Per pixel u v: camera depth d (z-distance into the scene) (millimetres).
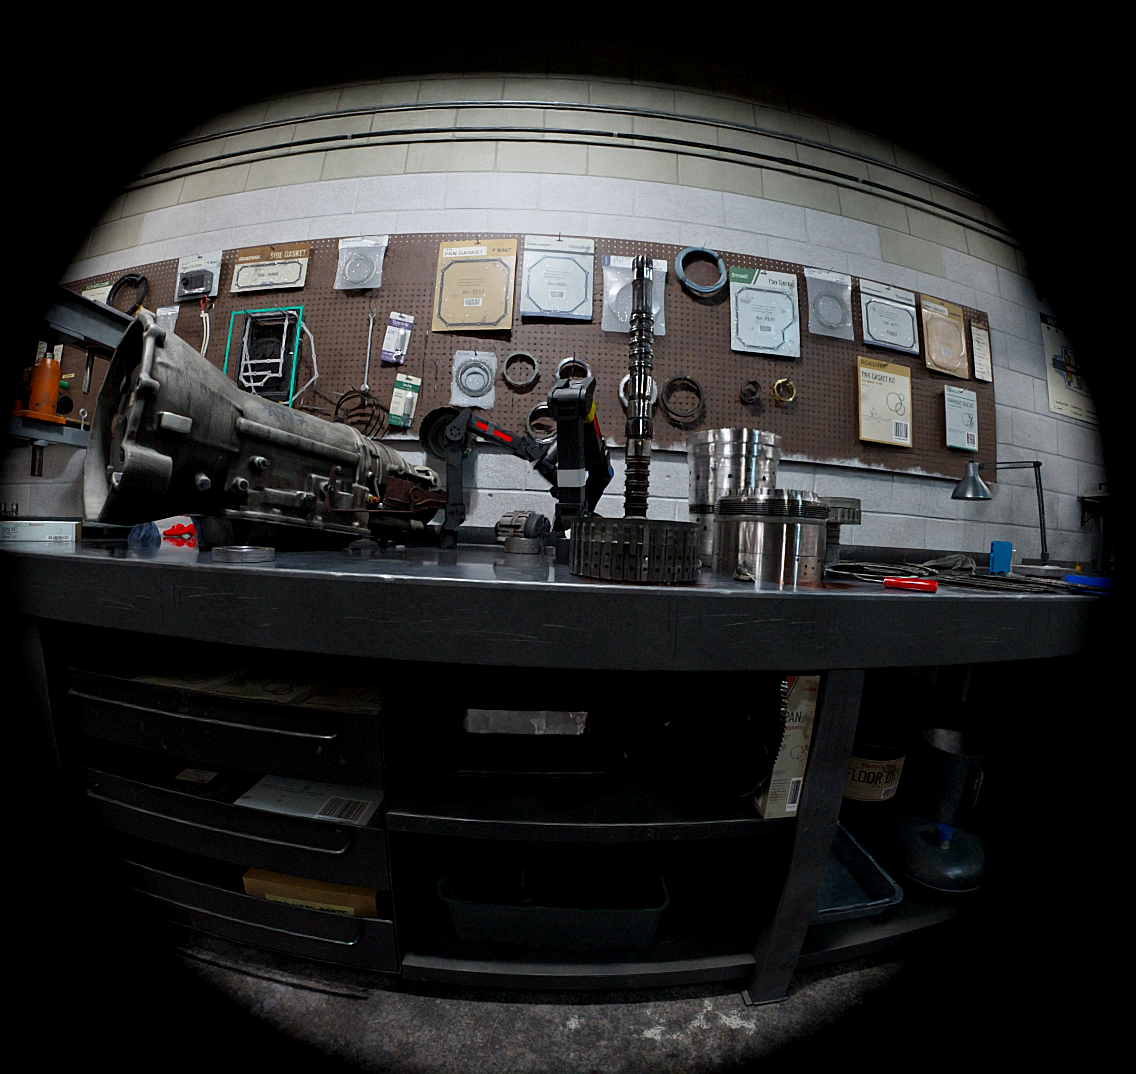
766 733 690
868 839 1072
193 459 764
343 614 639
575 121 1649
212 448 799
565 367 1670
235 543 904
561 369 1670
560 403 928
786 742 685
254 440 904
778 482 1733
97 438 849
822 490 1739
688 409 1685
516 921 758
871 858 921
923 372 1692
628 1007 716
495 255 1618
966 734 1195
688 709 1197
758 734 708
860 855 951
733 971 719
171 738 681
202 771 895
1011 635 661
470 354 1645
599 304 1661
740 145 1663
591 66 1633
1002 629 660
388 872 701
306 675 1003
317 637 640
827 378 1687
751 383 1656
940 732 1253
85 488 805
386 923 703
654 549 680
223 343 1639
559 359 1668
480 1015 688
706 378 1680
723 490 1147
